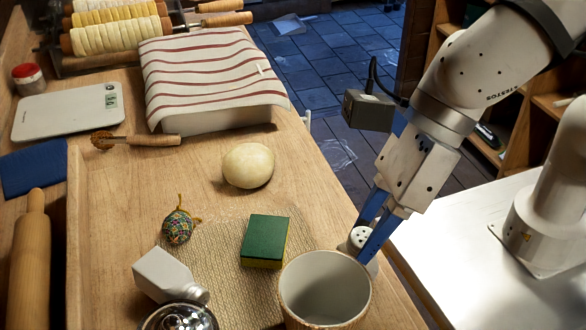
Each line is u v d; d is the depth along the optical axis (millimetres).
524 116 1851
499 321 683
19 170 849
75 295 560
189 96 943
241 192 785
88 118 954
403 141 563
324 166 861
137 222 735
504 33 433
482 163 2229
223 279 647
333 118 2519
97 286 644
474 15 2157
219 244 694
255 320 599
